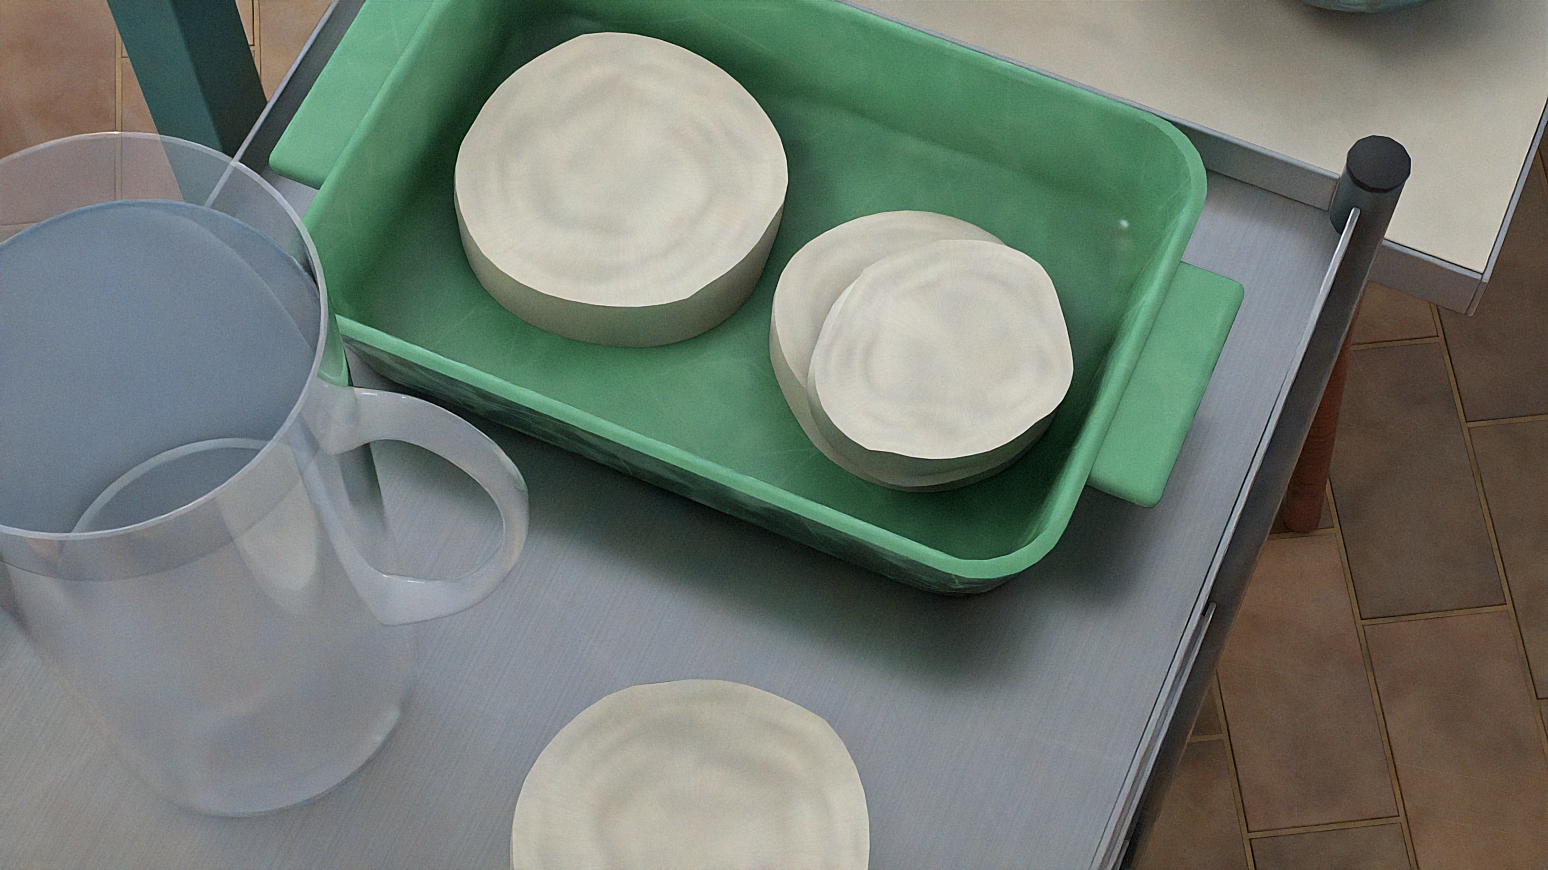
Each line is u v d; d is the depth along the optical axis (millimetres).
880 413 867
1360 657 1832
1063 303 936
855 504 901
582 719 851
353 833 857
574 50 960
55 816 860
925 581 868
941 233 924
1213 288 886
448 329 933
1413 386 1927
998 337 880
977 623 889
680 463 856
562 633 888
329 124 917
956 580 849
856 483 905
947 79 936
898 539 843
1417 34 1123
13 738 872
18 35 2075
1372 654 1833
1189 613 890
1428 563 1864
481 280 938
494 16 969
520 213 929
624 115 947
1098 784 863
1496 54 1118
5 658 885
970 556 891
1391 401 1922
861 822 834
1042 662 882
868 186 959
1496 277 1968
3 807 862
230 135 1581
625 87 952
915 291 888
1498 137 1099
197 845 855
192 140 1587
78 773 867
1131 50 1120
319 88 924
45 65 2062
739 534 904
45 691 880
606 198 931
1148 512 907
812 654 884
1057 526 844
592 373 925
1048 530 844
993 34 1124
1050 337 880
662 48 960
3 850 855
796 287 914
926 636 887
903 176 960
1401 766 1796
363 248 928
